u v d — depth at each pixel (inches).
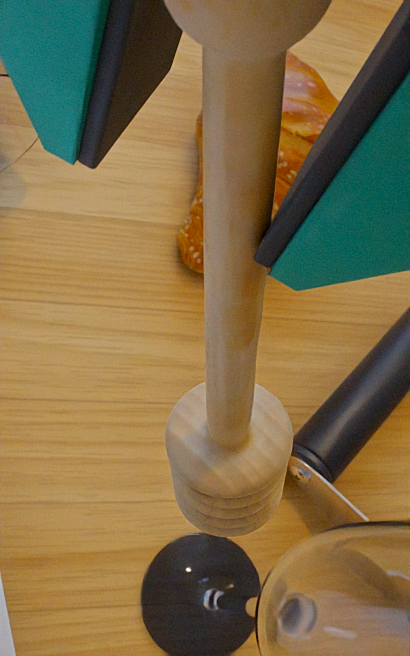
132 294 13.83
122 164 14.45
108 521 12.59
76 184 13.98
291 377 14.61
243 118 2.21
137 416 13.27
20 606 11.71
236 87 2.11
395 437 15.14
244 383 3.77
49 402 12.75
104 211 14.05
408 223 2.17
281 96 2.22
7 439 12.33
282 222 2.49
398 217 2.17
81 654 11.85
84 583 12.18
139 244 14.14
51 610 11.87
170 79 15.39
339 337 15.26
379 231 2.26
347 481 14.48
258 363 14.42
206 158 2.46
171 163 14.86
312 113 13.74
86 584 12.18
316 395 14.71
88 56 2.17
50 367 12.91
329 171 2.20
